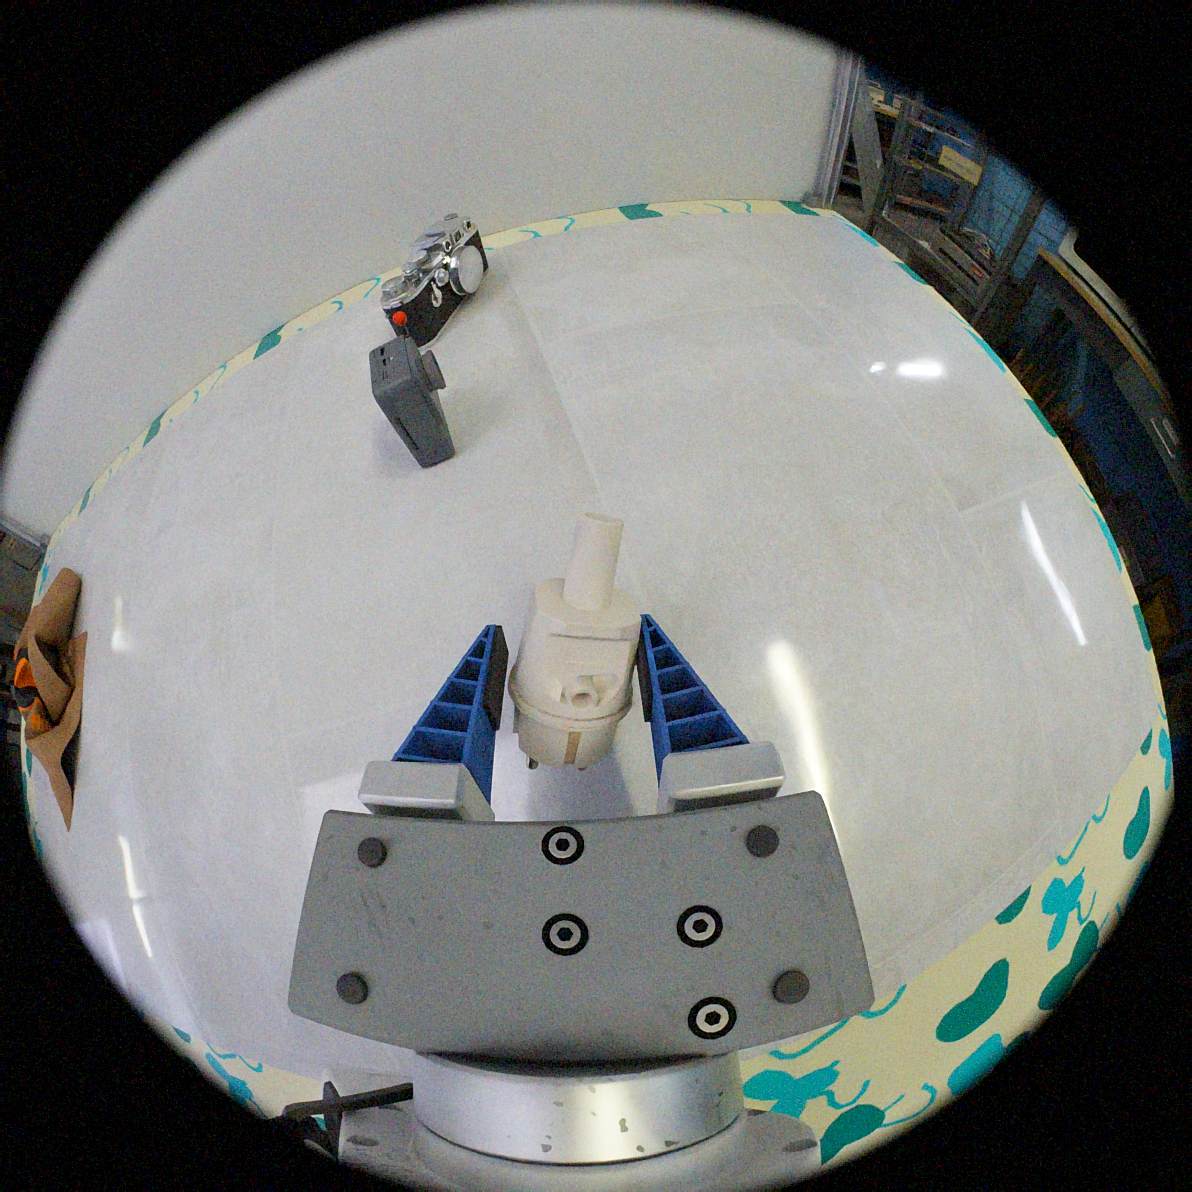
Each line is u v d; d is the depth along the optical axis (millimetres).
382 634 213
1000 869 141
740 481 224
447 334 286
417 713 199
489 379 263
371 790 88
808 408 237
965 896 140
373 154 214
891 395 239
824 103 208
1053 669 170
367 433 260
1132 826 117
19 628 562
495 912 63
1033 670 173
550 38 143
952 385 242
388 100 166
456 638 209
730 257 300
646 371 254
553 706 126
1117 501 677
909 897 148
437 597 217
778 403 240
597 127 251
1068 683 166
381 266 337
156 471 297
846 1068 115
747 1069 126
